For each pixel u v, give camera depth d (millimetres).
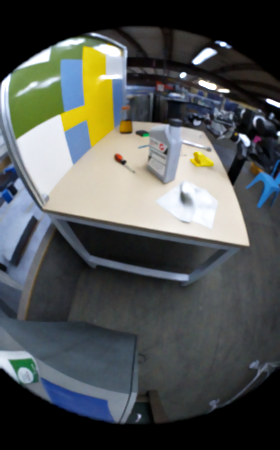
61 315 765
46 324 394
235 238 409
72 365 167
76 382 103
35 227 5125
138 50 1491
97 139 816
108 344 443
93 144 789
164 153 459
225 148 2876
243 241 401
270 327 653
